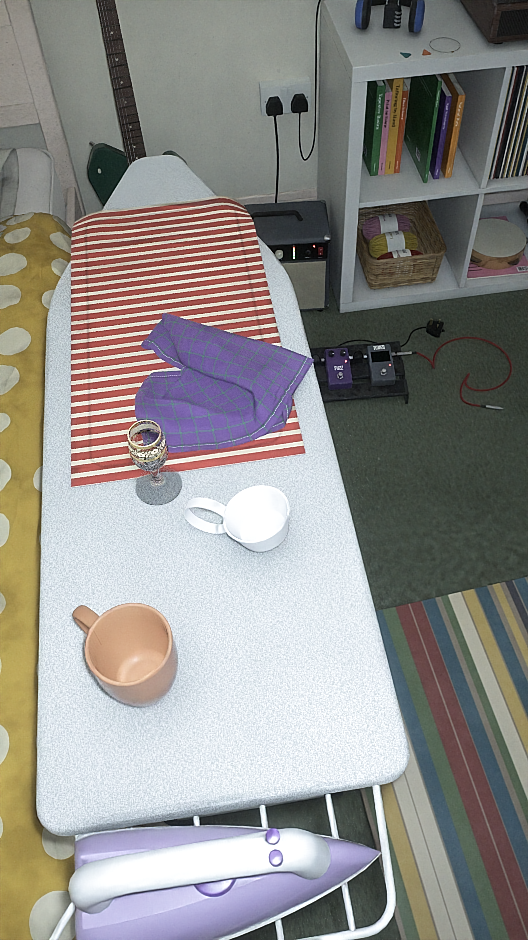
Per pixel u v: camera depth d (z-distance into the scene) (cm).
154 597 87.8
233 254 121.7
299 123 223.2
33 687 116.4
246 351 106.4
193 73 212.2
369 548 190.3
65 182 225.9
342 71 186.3
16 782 107.9
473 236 221.9
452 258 239.9
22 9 186.0
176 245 123.4
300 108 218.7
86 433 101.7
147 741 78.4
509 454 205.2
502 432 209.6
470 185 209.7
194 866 60.5
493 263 239.5
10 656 118.4
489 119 195.6
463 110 212.3
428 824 152.9
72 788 76.0
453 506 196.5
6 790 107.1
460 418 212.9
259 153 235.3
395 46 180.6
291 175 243.3
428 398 217.4
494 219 248.2
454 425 211.5
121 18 197.6
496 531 191.8
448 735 162.9
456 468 203.2
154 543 91.9
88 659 72.9
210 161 235.1
